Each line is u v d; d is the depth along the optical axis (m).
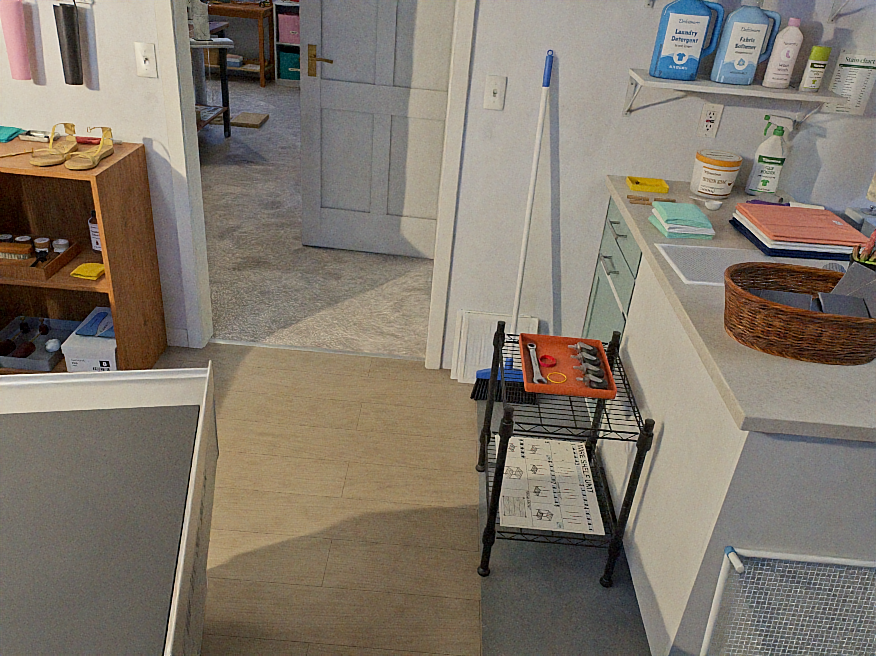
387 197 3.914
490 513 1.992
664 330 1.917
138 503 1.212
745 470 1.418
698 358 1.659
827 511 1.460
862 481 1.420
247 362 2.990
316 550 2.135
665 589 1.741
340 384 2.904
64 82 2.558
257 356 3.036
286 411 2.718
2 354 2.726
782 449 1.390
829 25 2.379
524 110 2.544
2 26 2.404
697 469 1.607
